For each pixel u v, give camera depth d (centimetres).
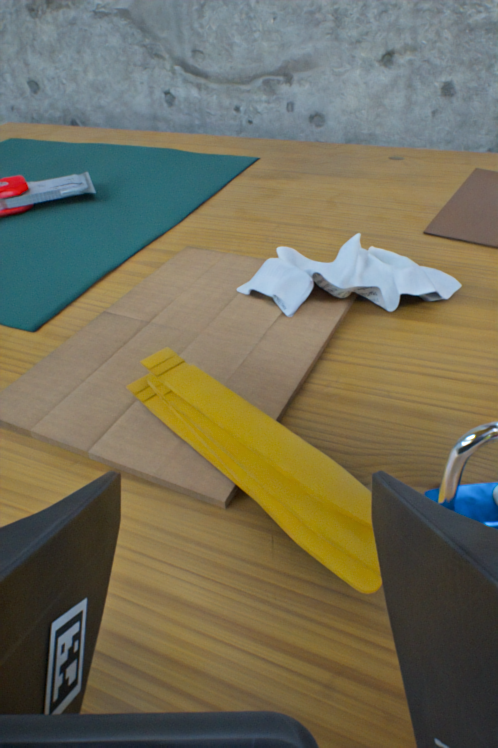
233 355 26.3
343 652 15.3
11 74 70.3
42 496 20.3
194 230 39.7
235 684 14.7
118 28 61.5
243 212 42.1
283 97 58.9
